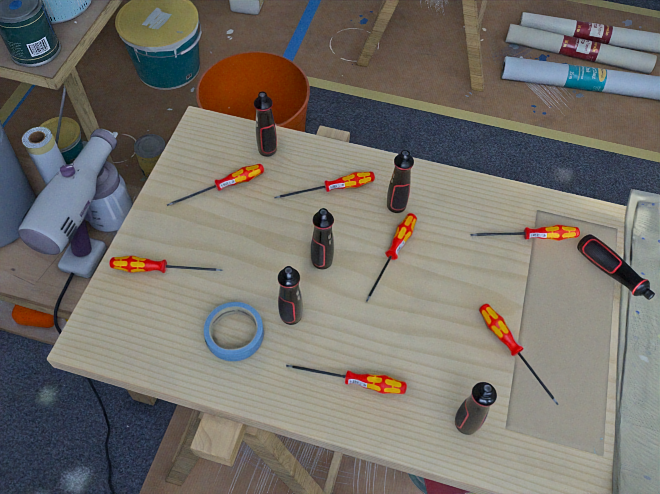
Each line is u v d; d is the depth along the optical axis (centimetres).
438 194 127.7
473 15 223.5
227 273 117.4
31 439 176.0
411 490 170.4
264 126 124.7
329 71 253.9
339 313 113.5
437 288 116.4
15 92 245.1
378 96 247.0
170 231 122.1
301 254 119.8
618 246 121.8
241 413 103.7
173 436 177.0
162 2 239.5
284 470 123.7
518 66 246.1
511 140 236.3
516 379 107.4
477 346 110.5
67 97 244.2
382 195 127.4
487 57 259.6
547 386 106.9
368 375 104.9
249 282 116.5
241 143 134.0
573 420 103.9
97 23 148.2
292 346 110.0
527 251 120.9
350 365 108.3
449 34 266.6
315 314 113.3
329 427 102.7
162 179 128.6
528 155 232.6
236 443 105.1
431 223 124.0
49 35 136.4
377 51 260.5
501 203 126.8
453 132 238.0
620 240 122.6
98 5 149.7
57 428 177.7
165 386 105.9
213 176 129.2
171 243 120.7
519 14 274.0
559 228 120.2
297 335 111.1
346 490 170.1
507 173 228.1
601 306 115.0
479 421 96.6
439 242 121.7
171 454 174.4
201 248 120.2
